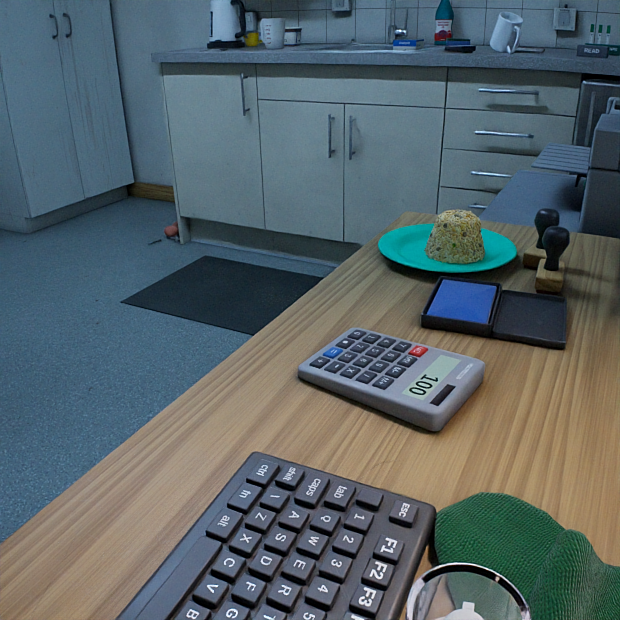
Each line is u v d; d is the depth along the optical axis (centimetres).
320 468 44.1
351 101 230.4
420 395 48.9
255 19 296.1
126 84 354.1
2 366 200.2
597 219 91.0
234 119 258.8
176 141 278.7
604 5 224.5
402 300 69.3
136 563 36.7
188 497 41.8
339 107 233.7
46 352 208.1
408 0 260.1
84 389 186.7
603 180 88.3
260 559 34.4
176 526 39.4
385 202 240.8
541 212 75.0
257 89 248.3
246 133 258.8
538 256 75.3
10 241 314.6
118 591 34.8
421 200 233.3
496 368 55.8
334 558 34.3
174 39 325.6
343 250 267.1
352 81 227.0
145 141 365.1
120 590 34.9
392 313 66.4
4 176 313.7
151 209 360.3
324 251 272.2
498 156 212.8
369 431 47.8
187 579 33.2
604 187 88.7
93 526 39.5
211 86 257.5
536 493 41.2
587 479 42.3
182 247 299.8
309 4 281.8
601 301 67.9
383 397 49.2
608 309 66.0
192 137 273.4
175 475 43.8
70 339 216.2
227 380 55.0
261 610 31.3
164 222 336.9
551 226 69.6
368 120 230.3
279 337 62.1
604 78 190.5
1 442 163.7
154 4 322.3
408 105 220.6
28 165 308.0
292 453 45.6
